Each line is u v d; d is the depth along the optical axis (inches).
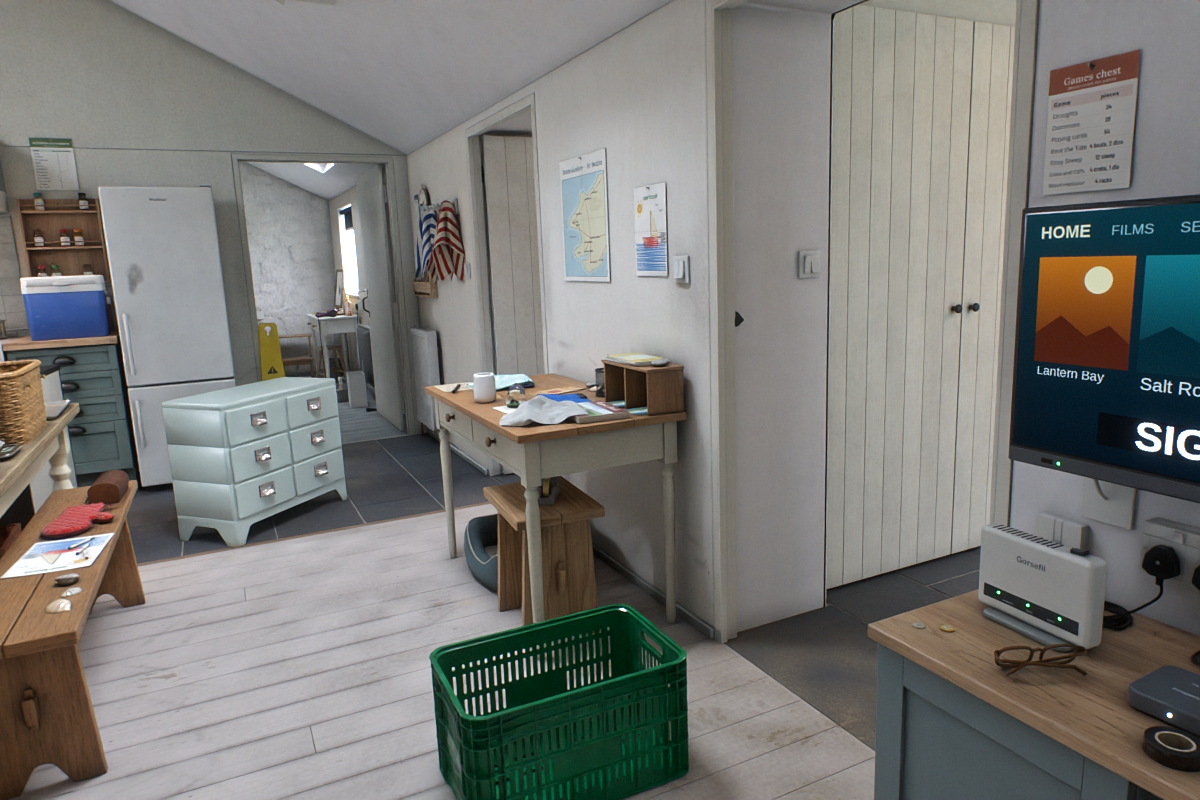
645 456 99.26
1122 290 46.56
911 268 111.41
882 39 103.20
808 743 78.73
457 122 171.14
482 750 64.78
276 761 79.12
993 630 50.13
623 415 96.51
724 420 94.70
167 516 160.36
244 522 142.10
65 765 76.50
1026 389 52.83
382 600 116.19
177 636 107.17
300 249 353.70
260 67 188.21
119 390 173.96
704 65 88.86
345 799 73.07
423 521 151.12
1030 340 52.17
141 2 174.22
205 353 178.79
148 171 190.50
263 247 347.09
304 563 131.97
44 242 180.60
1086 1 50.92
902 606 107.86
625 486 118.77
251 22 159.04
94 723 77.20
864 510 114.09
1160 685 41.33
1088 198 52.22
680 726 74.55
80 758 76.98
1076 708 41.46
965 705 45.75
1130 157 49.41
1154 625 49.98
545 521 96.49
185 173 194.02
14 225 180.34
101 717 88.20
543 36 115.46
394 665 97.18
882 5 103.39
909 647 48.59
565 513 97.46
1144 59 48.24
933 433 118.30
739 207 93.18
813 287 99.93
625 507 119.58
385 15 129.99
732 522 97.98
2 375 89.98
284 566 130.94
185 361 177.21
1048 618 48.31
